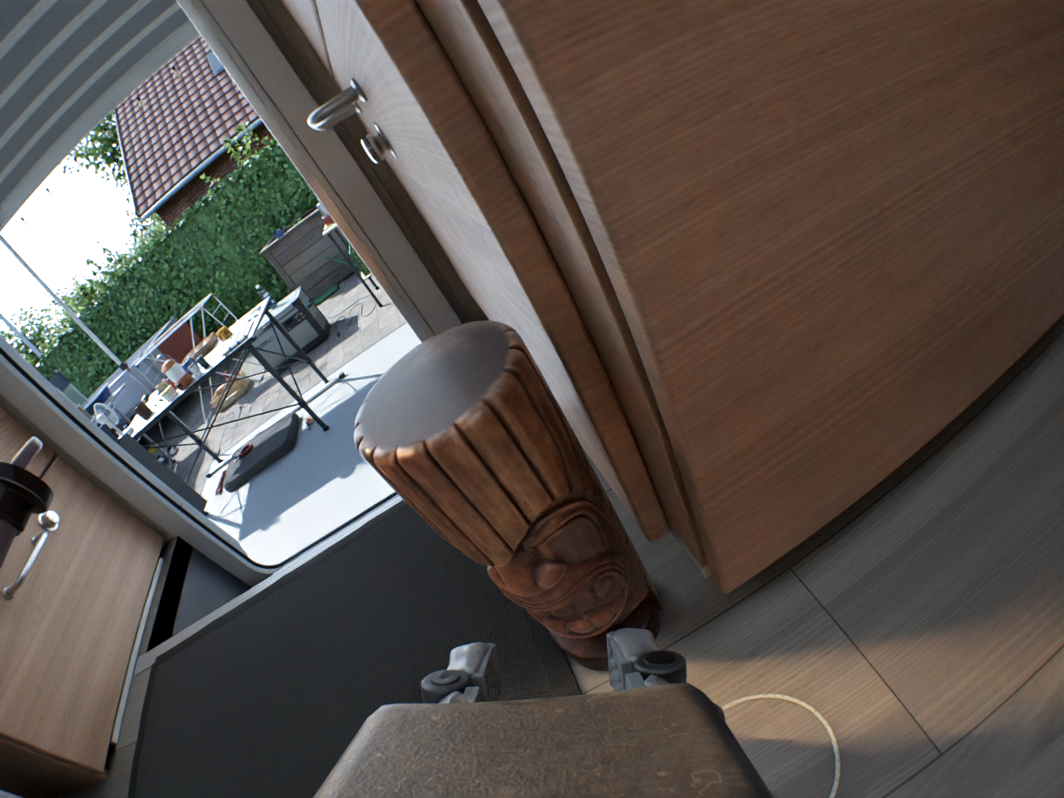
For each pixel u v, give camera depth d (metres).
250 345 2.355
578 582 0.238
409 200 0.633
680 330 0.135
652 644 0.121
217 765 0.402
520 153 0.130
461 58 0.117
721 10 0.086
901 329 0.164
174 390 2.386
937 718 0.188
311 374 3.533
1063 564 0.189
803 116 0.106
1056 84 0.113
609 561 0.247
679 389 0.148
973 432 0.274
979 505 0.243
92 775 0.449
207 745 0.426
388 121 0.239
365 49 0.149
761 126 0.105
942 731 0.183
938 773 0.171
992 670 0.185
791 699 0.240
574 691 0.313
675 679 0.102
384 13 0.113
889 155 0.118
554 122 0.099
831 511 0.228
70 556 0.596
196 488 3.257
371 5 0.111
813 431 0.182
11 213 2.126
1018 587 0.200
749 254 0.127
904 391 0.189
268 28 0.457
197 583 0.807
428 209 0.392
